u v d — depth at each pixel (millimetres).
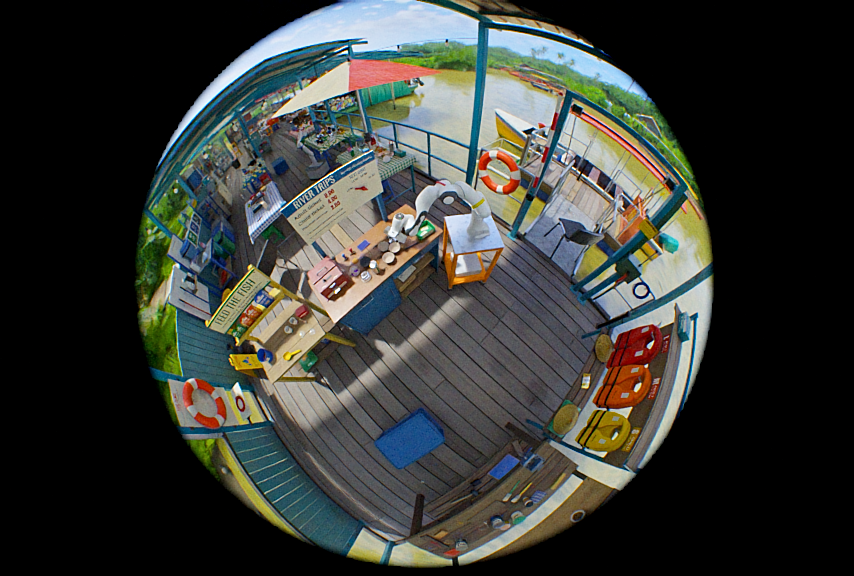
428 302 2346
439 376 1973
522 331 2122
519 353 2015
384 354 2103
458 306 2307
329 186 1114
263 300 1169
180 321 1086
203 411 731
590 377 1420
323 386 1934
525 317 2194
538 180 1726
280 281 2579
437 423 1729
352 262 1640
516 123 4272
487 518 618
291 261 2568
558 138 1201
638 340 1047
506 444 1402
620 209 3052
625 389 846
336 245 2787
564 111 947
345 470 1445
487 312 2253
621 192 3386
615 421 689
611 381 1074
